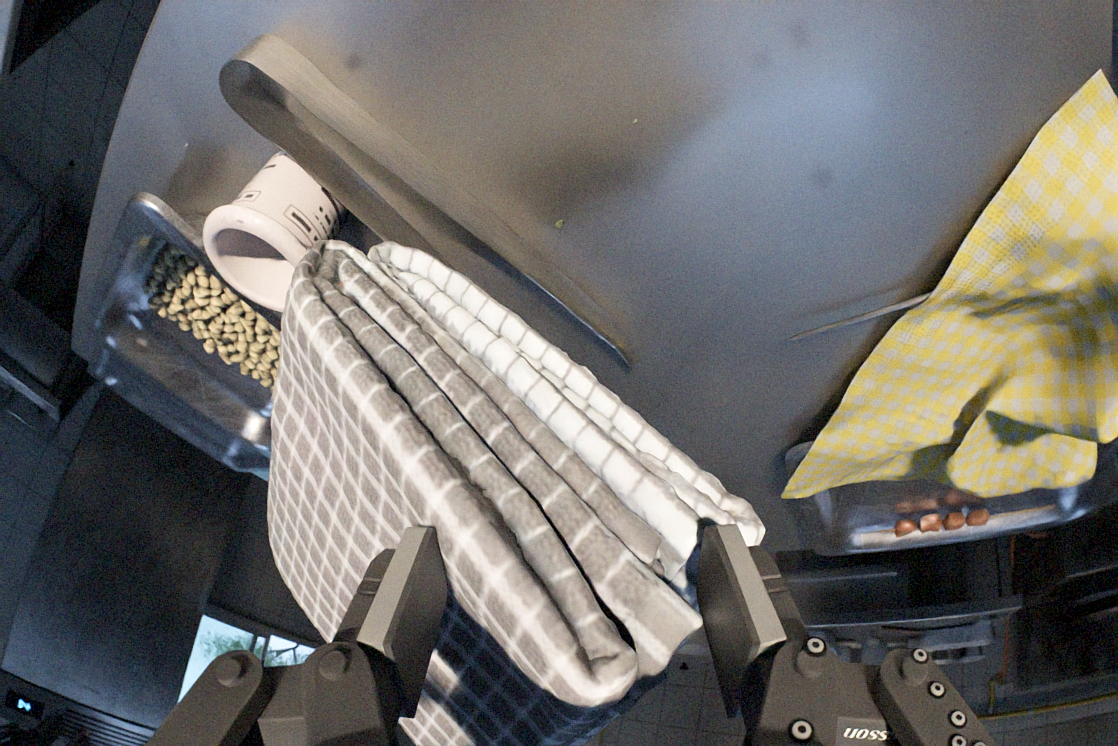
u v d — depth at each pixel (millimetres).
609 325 254
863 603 1260
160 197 251
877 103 133
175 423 698
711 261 214
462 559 105
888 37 113
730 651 84
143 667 1289
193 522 1606
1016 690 1099
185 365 449
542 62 156
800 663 64
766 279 214
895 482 340
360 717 61
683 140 169
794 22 122
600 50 148
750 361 265
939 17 101
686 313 246
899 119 134
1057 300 145
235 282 212
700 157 173
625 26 139
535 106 172
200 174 230
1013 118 113
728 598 88
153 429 1536
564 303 236
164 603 1431
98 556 1263
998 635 1313
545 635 91
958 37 102
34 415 1568
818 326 229
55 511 1162
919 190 152
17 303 1253
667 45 141
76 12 329
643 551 115
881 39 115
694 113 159
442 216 228
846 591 1315
